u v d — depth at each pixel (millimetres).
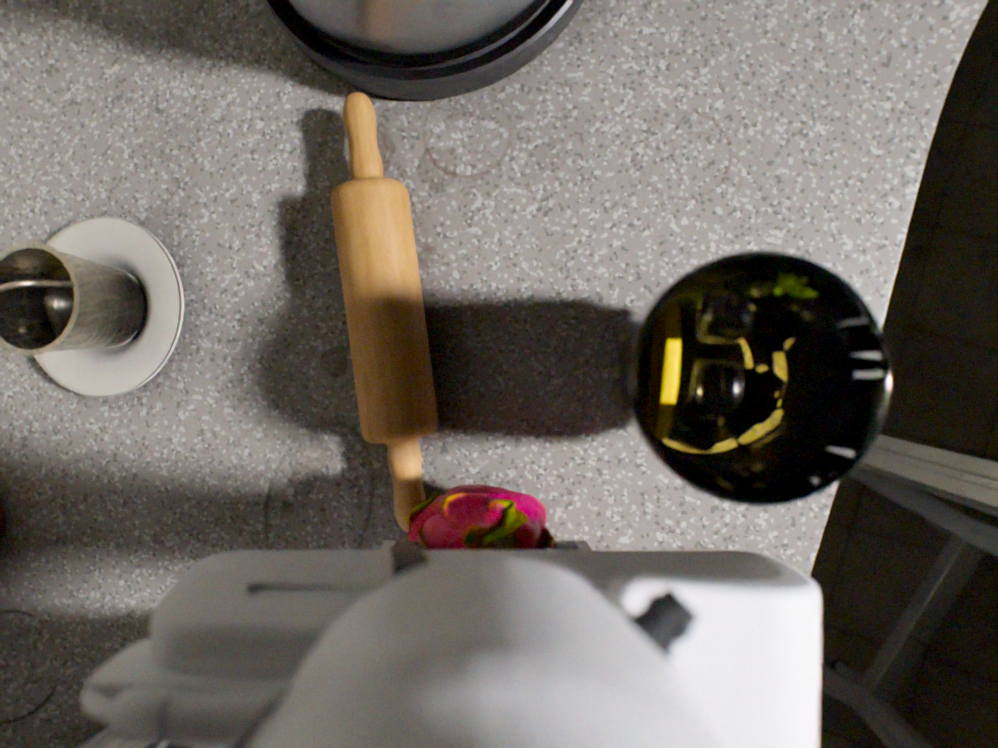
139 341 370
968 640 1176
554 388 356
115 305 348
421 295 342
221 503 378
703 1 346
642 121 350
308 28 351
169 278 367
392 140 365
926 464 639
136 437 384
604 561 216
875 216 336
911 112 334
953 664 1179
